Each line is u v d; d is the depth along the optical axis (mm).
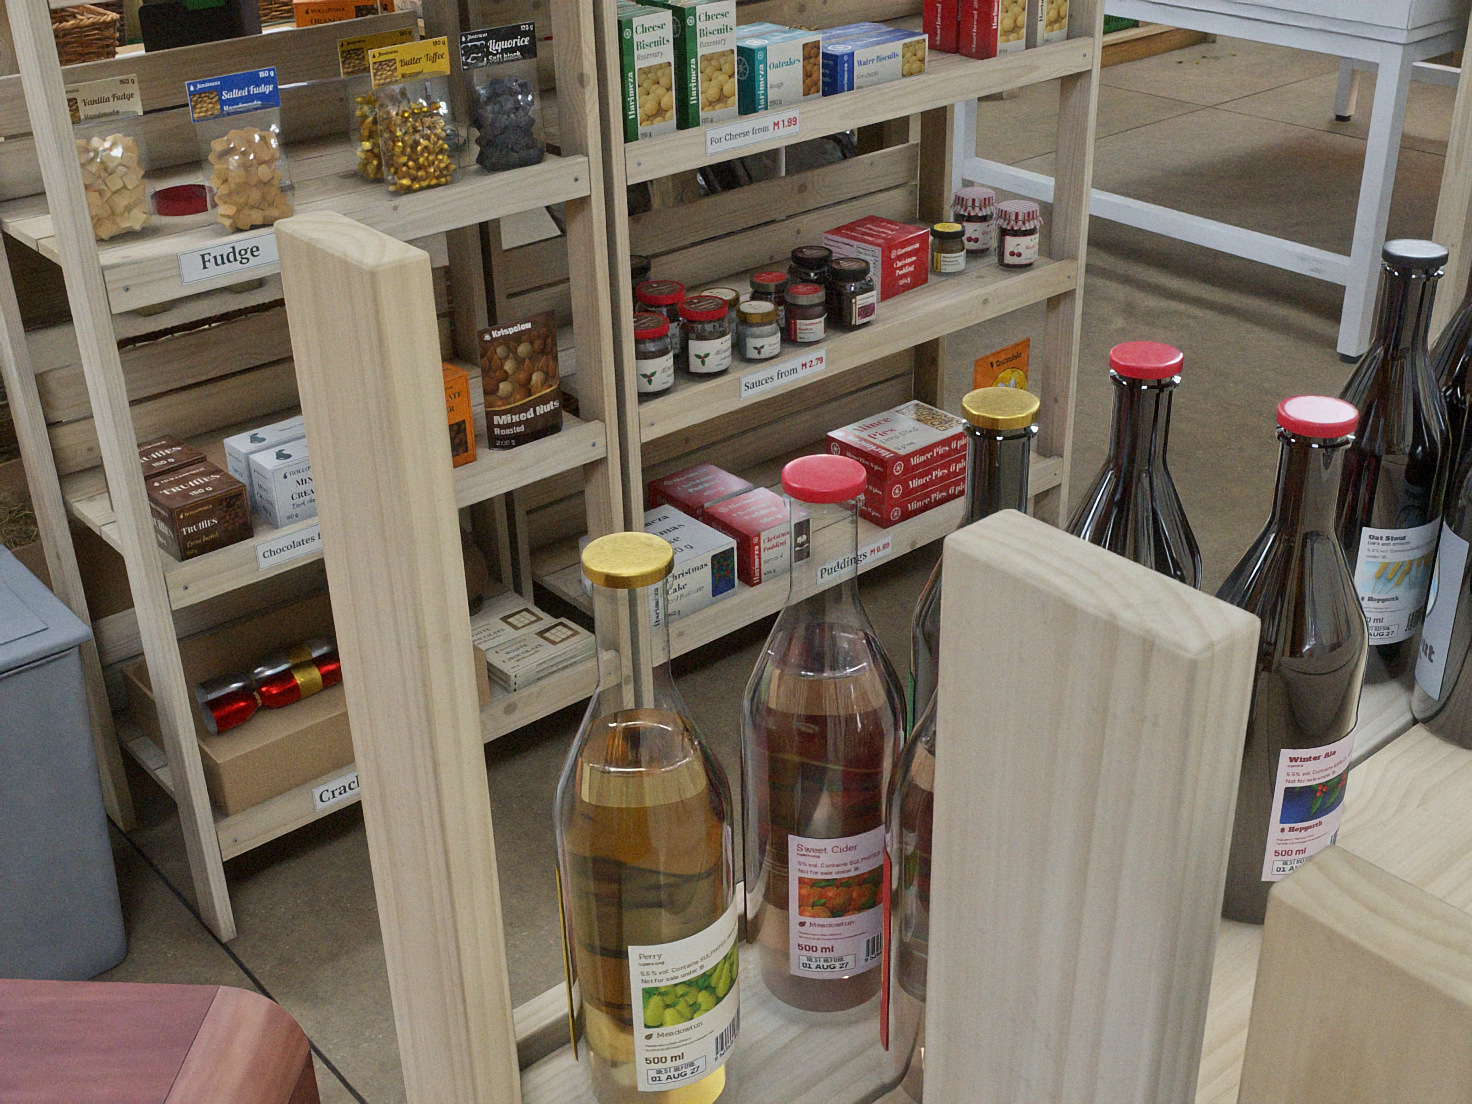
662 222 2798
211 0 2280
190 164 2257
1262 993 327
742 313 2564
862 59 2497
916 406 3050
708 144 2327
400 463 544
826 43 2548
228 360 2383
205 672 2487
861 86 2514
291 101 2311
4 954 2107
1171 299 4321
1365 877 319
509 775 2583
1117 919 352
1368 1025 309
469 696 596
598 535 2494
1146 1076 361
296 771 2275
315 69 2318
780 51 2397
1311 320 4173
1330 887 316
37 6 1711
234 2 2318
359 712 634
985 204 2960
